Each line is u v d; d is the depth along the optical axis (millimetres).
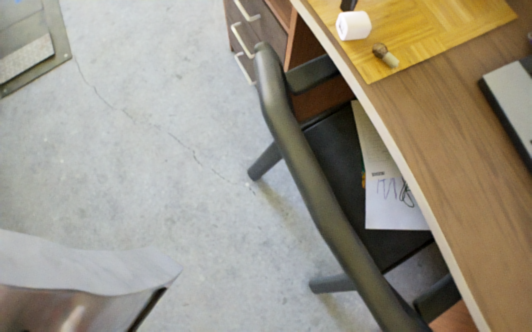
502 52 429
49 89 1272
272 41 730
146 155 1185
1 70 1294
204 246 1103
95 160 1187
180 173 1166
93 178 1170
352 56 426
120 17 1348
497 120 402
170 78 1259
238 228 1115
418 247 678
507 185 379
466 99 411
